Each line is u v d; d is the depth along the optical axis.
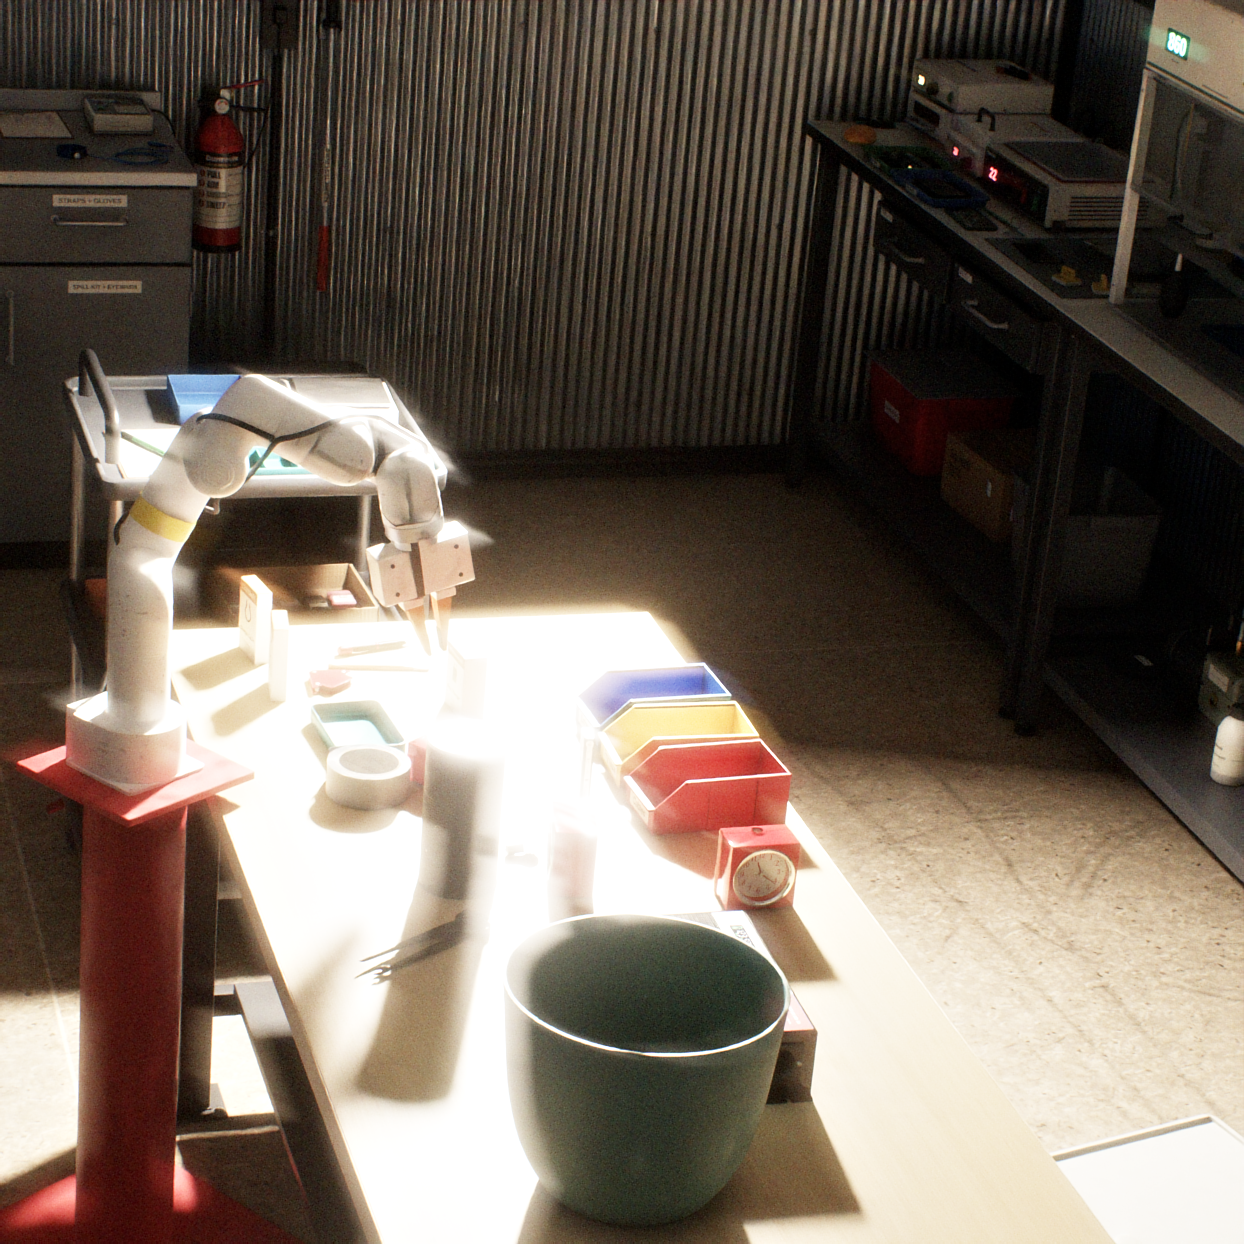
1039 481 6.135
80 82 6.745
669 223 7.279
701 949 3.302
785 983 3.192
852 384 7.586
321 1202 4.131
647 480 7.484
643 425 7.463
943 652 6.638
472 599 6.692
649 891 3.869
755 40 7.158
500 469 7.387
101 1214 4.186
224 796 4.016
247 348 7.092
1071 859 5.764
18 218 6.265
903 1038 3.584
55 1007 4.964
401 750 4.153
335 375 5.265
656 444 7.490
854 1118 3.412
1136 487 6.565
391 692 4.362
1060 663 6.196
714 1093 3.077
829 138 7.083
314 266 7.065
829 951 3.763
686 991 3.321
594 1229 3.171
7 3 6.634
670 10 7.067
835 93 7.270
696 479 7.520
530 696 4.390
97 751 3.941
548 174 7.140
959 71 7.088
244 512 6.692
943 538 6.800
